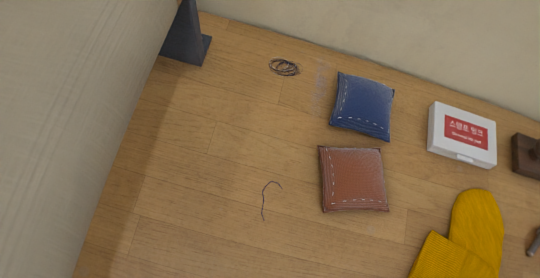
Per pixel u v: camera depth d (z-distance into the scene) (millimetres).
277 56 544
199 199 450
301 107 520
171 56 508
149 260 413
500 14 457
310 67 547
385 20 513
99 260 403
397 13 498
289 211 463
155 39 335
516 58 510
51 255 243
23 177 244
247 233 445
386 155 515
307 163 491
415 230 482
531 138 550
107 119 289
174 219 436
